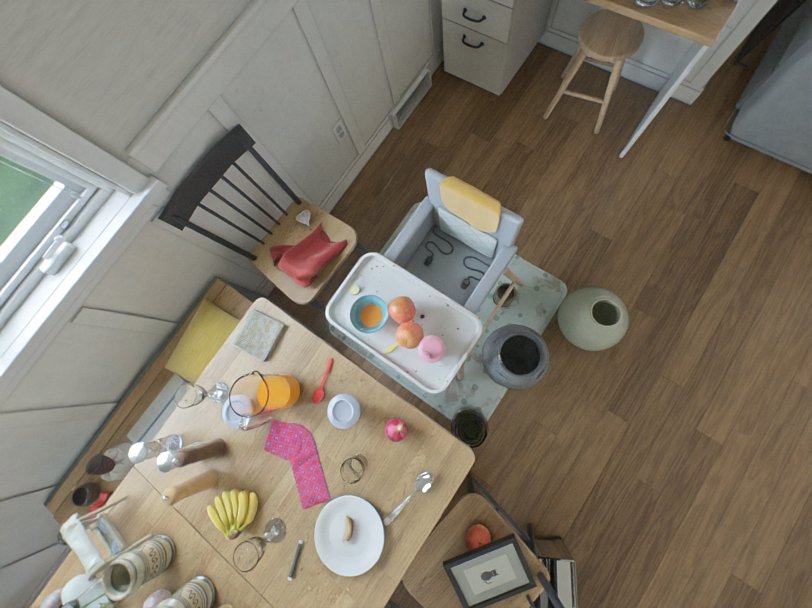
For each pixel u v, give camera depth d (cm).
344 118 172.5
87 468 130.3
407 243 117.3
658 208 183.4
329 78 149.9
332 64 148.3
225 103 117.1
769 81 156.3
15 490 130.1
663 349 168.2
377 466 102.4
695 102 193.8
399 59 185.1
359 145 195.9
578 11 187.5
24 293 104.3
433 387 104.0
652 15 124.0
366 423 105.5
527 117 204.7
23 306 104.8
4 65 72.5
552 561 140.9
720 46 163.0
